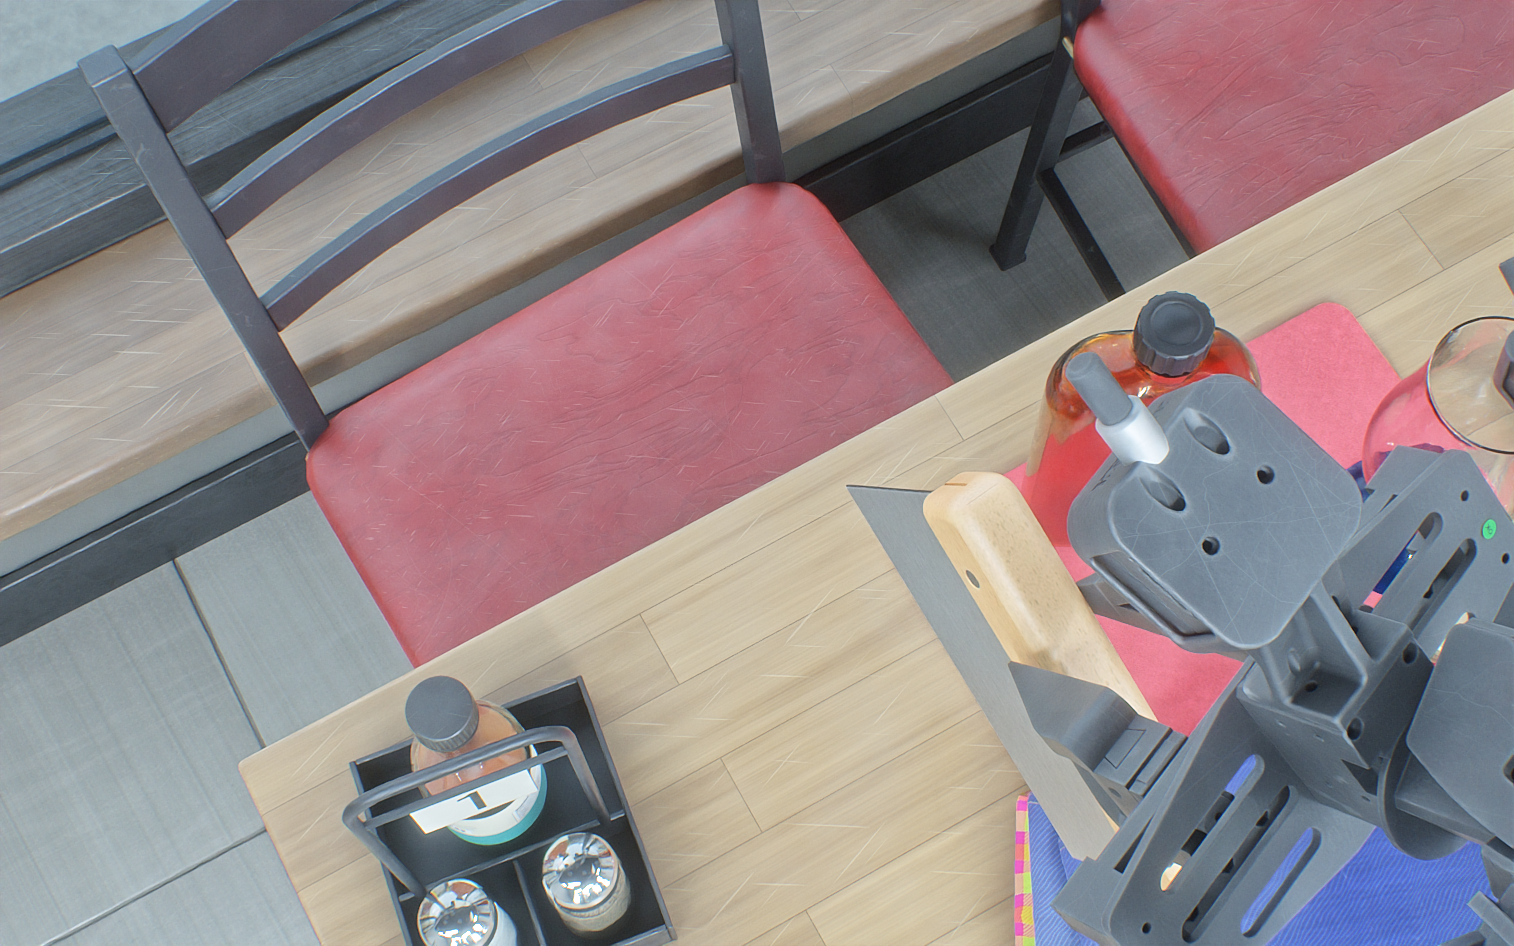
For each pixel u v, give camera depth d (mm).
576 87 1501
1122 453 435
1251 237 1118
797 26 1517
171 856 1751
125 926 1730
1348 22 1493
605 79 1503
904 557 684
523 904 987
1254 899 503
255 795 1013
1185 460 437
